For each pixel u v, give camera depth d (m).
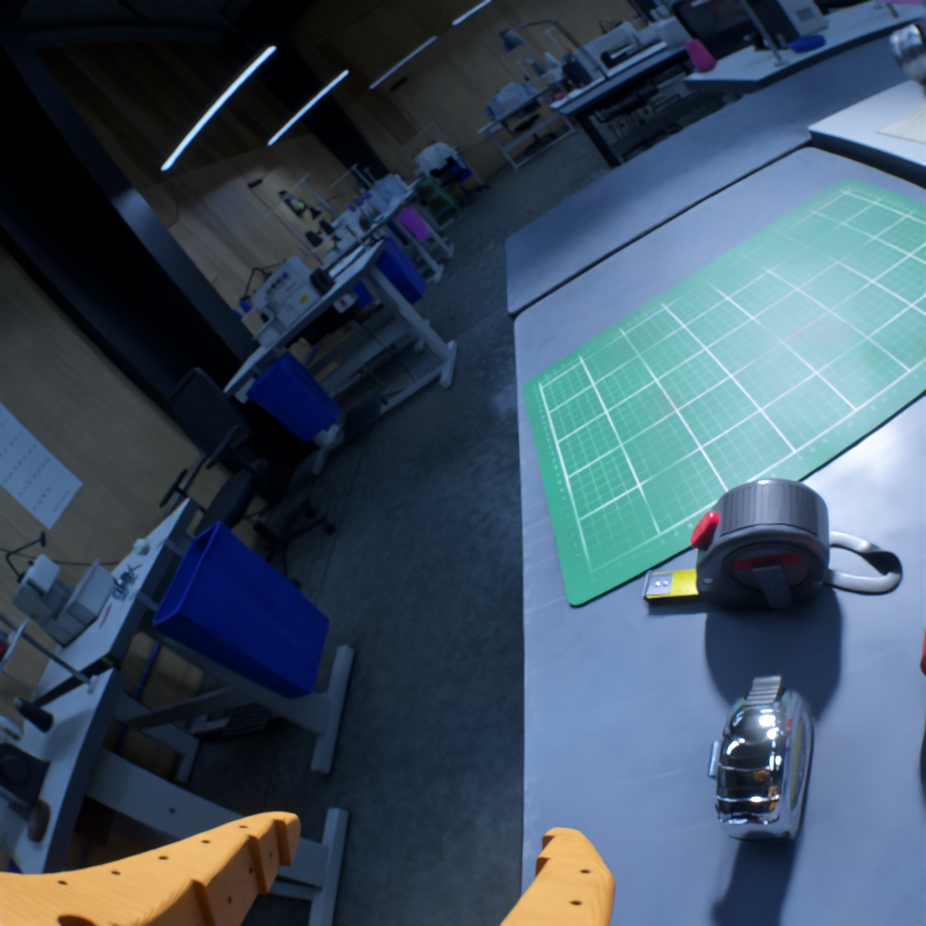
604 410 0.444
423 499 2.156
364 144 7.388
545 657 0.315
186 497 2.516
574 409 0.475
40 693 1.404
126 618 1.062
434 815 1.090
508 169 7.342
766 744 0.141
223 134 4.977
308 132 7.093
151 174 3.687
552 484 0.424
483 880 0.889
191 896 0.051
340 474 2.960
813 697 0.190
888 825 0.124
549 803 0.241
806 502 0.201
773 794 0.132
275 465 3.476
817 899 0.122
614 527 0.349
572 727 0.268
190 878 0.053
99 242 2.813
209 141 4.674
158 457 2.806
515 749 1.101
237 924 0.058
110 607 1.263
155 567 1.197
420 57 6.751
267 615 1.270
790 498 0.203
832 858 0.132
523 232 1.024
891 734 0.151
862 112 0.438
